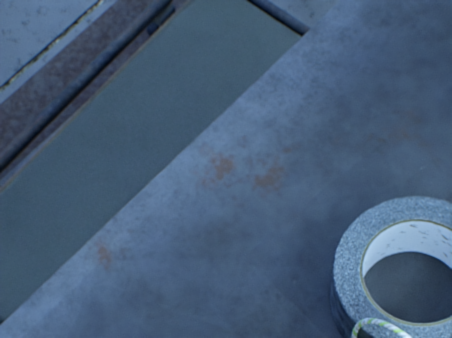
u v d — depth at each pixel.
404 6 0.952
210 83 1.799
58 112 1.810
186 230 0.881
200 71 1.807
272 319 0.853
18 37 1.954
